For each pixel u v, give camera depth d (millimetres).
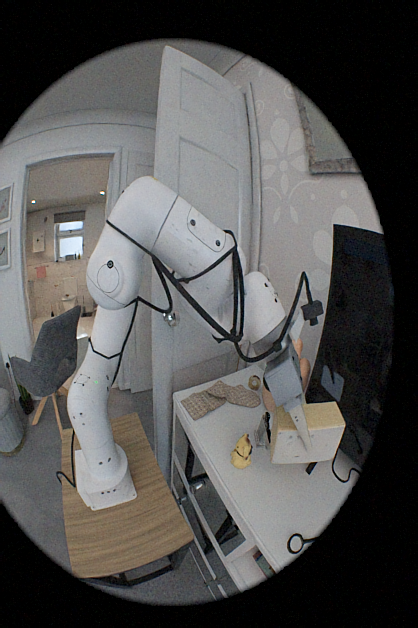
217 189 561
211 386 592
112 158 1225
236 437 396
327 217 345
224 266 206
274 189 531
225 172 558
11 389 1227
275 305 230
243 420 446
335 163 238
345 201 262
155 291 537
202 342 694
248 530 197
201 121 447
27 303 1224
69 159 1057
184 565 480
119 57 432
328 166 267
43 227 3236
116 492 292
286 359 196
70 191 2633
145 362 1728
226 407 498
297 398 190
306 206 415
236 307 214
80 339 1978
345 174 227
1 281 1004
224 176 561
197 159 491
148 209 179
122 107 961
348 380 226
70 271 3846
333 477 202
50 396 1497
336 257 246
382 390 129
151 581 389
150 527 262
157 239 197
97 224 3848
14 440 795
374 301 160
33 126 695
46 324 832
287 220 508
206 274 213
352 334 221
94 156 1141
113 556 186
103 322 338
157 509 303
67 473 334
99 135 1062
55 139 889
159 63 538
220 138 503
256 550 251
